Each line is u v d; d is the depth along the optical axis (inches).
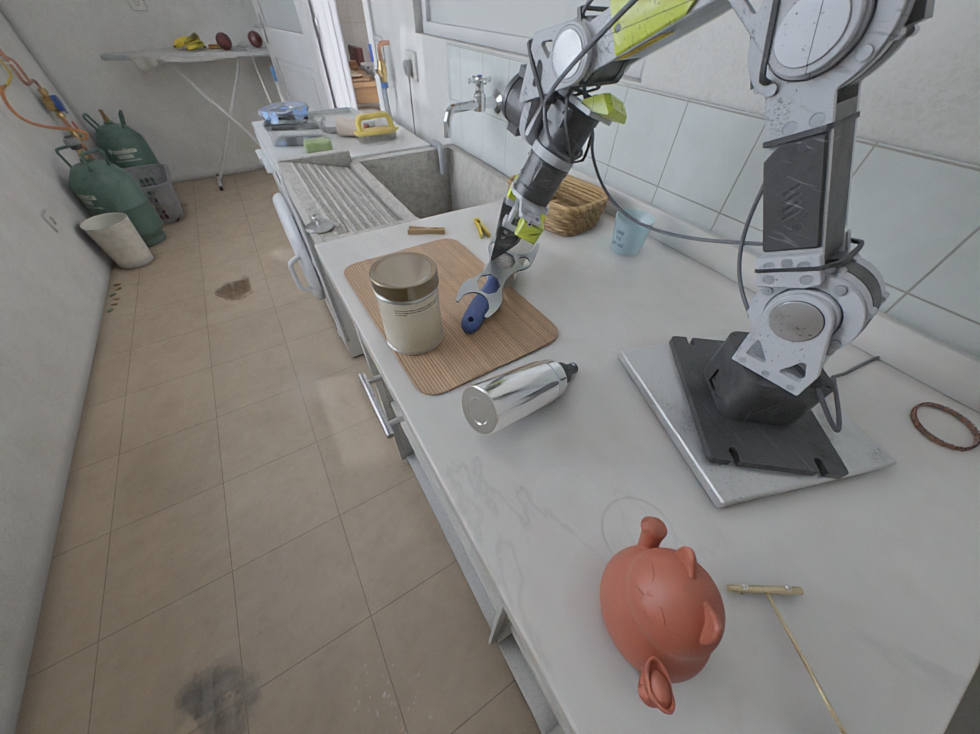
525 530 12.31
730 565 11.67
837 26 8.16
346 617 39.23
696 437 14.35
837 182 10.21
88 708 34.00
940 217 15.29
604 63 12.84
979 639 10.43
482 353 18.01
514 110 17.06
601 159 28.98
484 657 37.09
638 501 13.08
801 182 10.10
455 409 15.78
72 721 33.39
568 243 26.25
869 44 8.18
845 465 13.61
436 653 37.25
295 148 46.25
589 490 13.33
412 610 39.77
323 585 41.27
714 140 21.53
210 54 97.72
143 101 107.00
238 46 108.02
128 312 74.36
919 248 16.13
